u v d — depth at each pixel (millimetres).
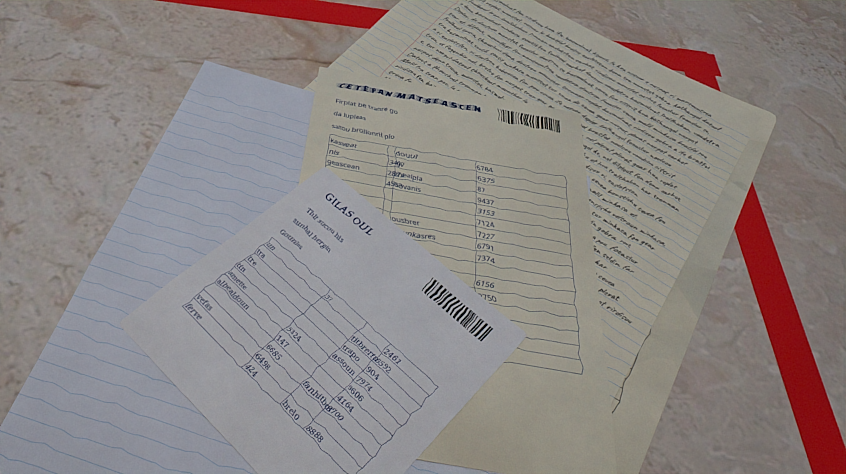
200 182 489
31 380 404
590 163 537
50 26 553
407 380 425
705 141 562
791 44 641
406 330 443
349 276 460
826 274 507
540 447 413
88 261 448
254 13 586
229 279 448
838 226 532
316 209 485
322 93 544
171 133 509
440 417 415
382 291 456
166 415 401
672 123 569
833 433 441
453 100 555
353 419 409
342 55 570
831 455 433
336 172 504
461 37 596
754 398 448
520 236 492
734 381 453
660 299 478
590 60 598
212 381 414
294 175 499
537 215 503
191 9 581
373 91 551
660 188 531
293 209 483
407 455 402
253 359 423
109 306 432
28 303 429
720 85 602
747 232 519
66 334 420
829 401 453
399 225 486
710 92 593
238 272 452
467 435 412
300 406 410
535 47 600
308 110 534
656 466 417
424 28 597
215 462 390
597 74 590
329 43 577
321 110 534
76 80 527
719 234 515
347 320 442
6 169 478
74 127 503
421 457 403
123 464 385
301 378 419
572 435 418
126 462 385
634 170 538
